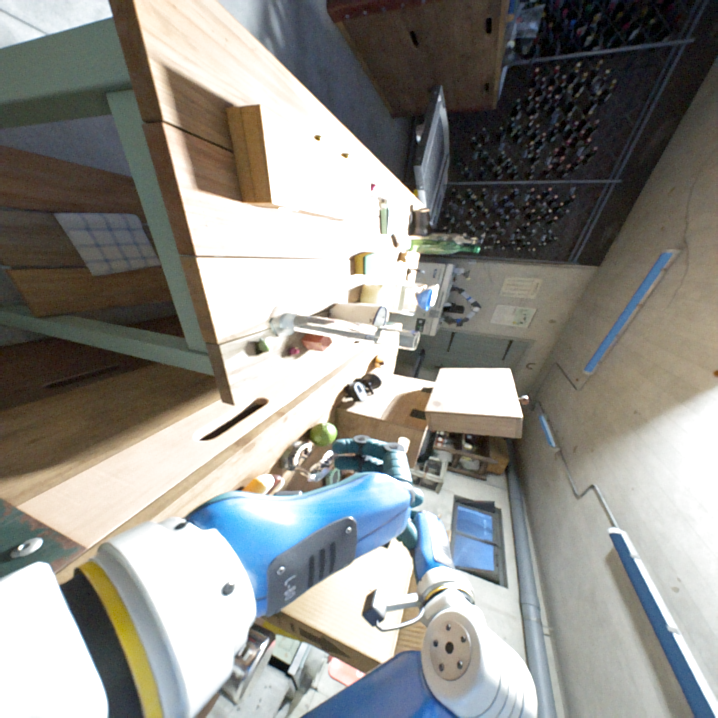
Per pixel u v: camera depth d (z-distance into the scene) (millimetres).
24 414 444
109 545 84
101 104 326
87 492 315
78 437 401
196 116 270
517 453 3502
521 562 2169
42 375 569
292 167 347
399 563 600
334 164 428
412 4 1294
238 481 414
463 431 617
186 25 242
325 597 532
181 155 268
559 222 2725
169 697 65
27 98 325
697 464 1215
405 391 836
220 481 375
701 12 1769
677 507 1243
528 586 2000
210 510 101
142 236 727
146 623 68
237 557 94
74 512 291
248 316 415
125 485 327
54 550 253
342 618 503
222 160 307
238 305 391
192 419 458
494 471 3109
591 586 1598
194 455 380
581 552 1770
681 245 1744
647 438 1532
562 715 1504
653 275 1834
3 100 336
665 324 1668
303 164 364
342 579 563
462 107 2147
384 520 134
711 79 1971
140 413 466
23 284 566
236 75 294
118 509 298
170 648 66
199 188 293
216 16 261
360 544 125
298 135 341
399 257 1081
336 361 742
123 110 300
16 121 392
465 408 610
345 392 761
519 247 2776
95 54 271
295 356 575
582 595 1646
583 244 2568
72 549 255
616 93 2196
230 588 81
